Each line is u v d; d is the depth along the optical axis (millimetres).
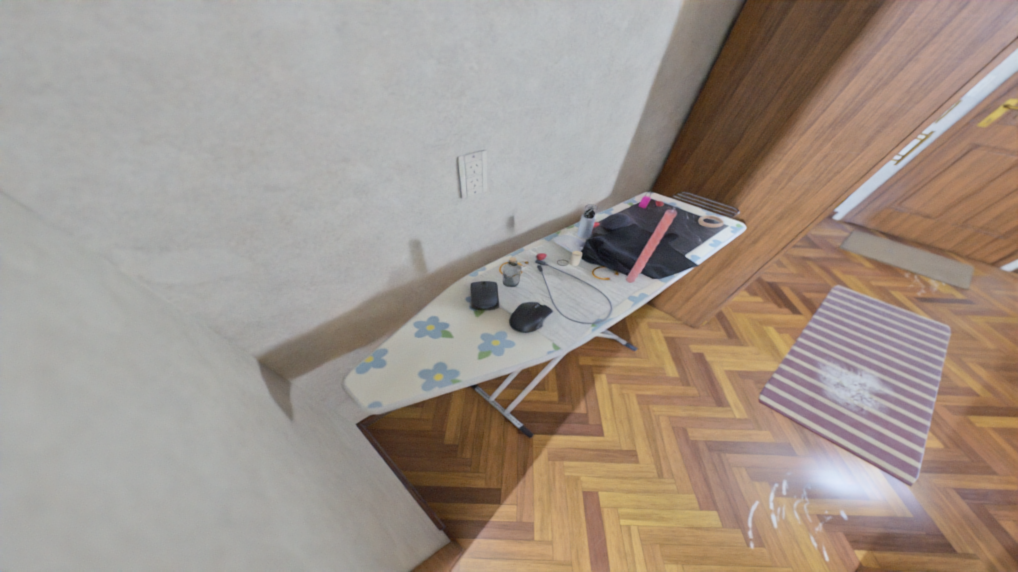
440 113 593
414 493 1083
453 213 793
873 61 825
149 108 370
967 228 2273
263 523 287
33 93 316
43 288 279
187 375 381
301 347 785
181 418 304
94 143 362
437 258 873
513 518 1097
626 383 1496
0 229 292
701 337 1716
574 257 829
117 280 420
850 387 1514
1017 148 1947
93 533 163
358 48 451
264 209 519
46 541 144
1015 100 1854
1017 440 1360
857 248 2385
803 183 1069
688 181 1310
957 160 2125
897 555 1059
